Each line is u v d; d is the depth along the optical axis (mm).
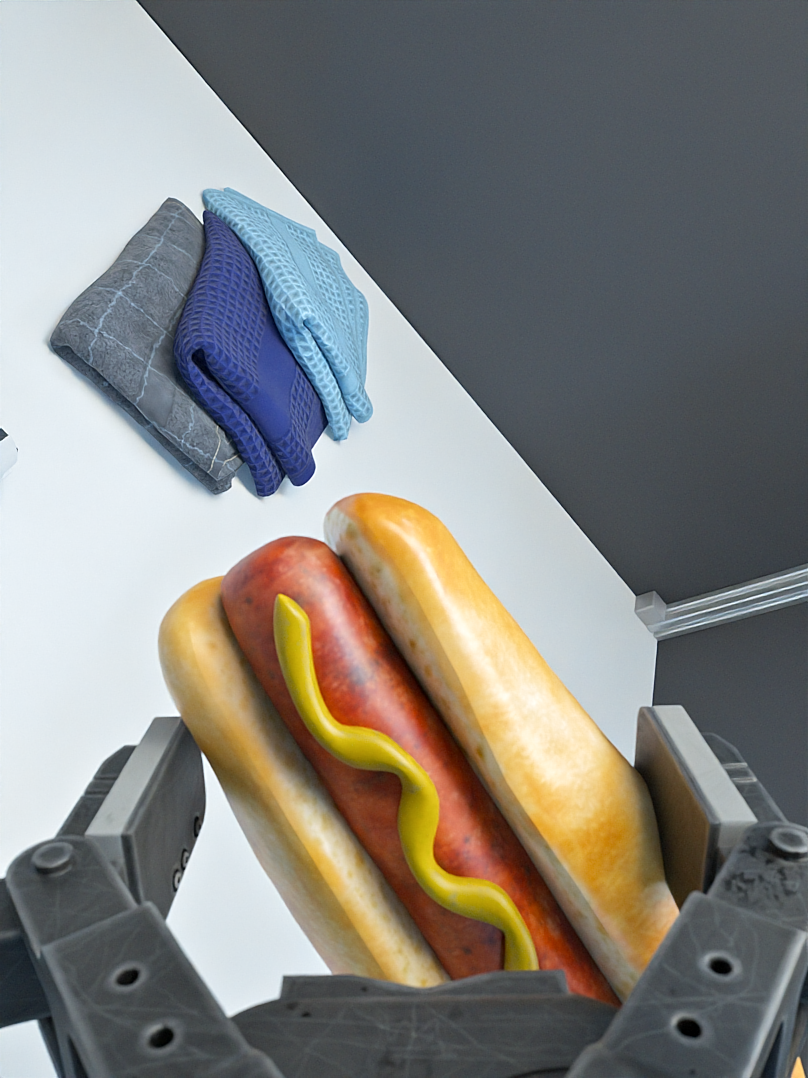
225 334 554
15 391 494
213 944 476
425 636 127
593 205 711
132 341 533
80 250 564
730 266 716
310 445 634
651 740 141
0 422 481
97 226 582
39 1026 107
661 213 700
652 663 1008
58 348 519
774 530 904
